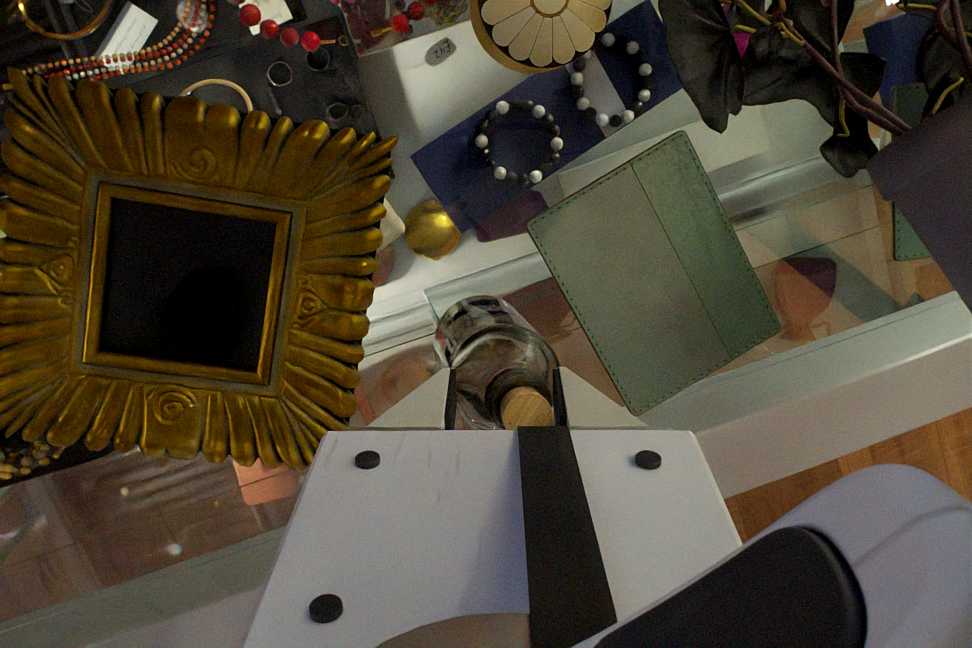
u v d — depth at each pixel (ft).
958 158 0.820
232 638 1.150
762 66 1.074
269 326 1.013
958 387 1.212
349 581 0.508
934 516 0.227
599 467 0.617
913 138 0.846
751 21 0.950
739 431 1.181
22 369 0.991
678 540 0.534
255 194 0.985
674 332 1.131
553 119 1.828
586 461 0.625
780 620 0.239
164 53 1.824
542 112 1.819
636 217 1.091
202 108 0.953
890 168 0.891
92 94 0.928
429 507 0.576
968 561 0.211
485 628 0.397
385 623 0.473
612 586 0.496
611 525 0.551
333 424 1.040
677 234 1.106
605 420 0.756
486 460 0.631
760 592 0.253
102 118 0.938
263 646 0.460
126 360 1.001
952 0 0.835
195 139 0.956
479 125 1.812
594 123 1.866
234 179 0.977
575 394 0.809
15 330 0.974
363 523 0.562
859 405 1.197
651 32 1.840
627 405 1.145
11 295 0.968
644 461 0.612
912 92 1.103
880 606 0.219
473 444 0.653
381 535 0.549
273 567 0.525
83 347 0.996
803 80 1.084
